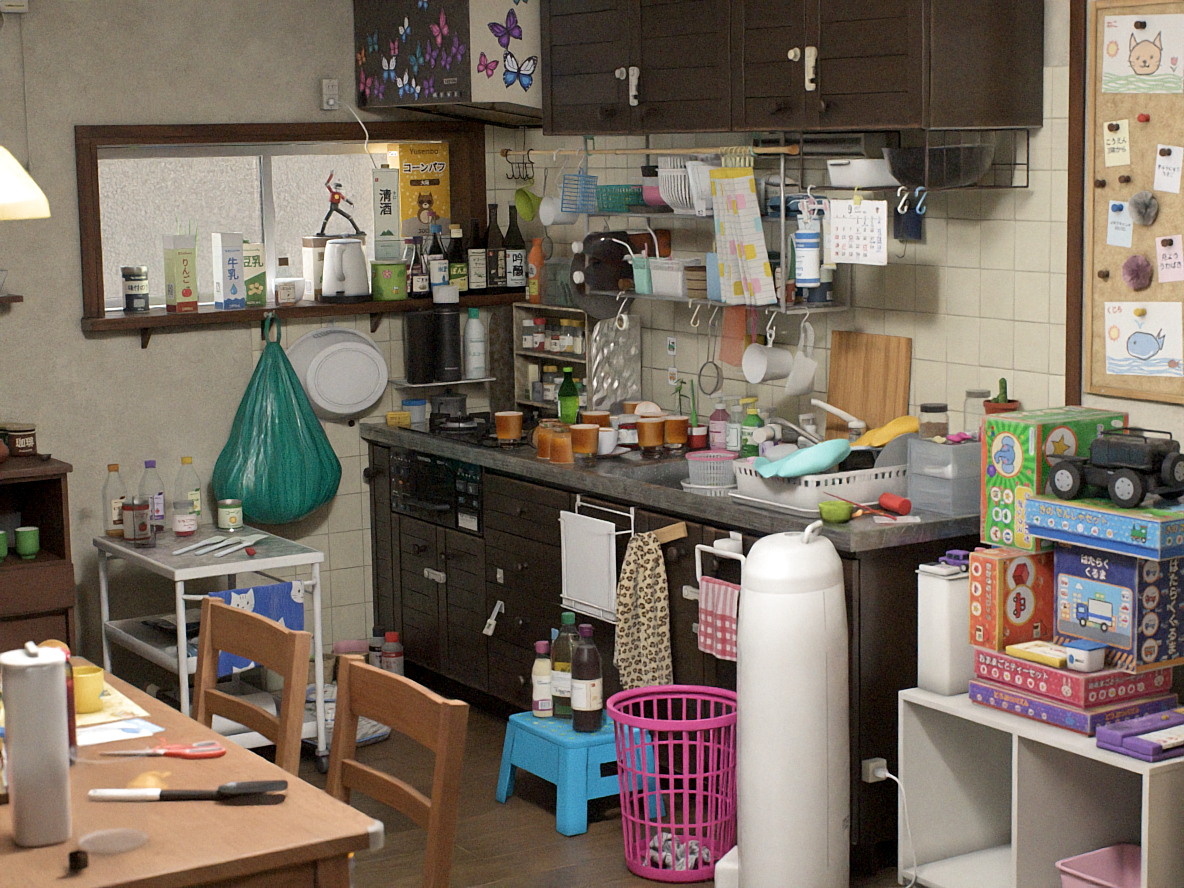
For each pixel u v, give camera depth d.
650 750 5.534
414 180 7.073
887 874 5.098
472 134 7.060
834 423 5.817
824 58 5.204
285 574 6.886
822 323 5.888
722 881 4.899
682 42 5.688
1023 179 5.193
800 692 4.695
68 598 6.044
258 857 3.161
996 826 5.166
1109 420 4.868
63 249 6.387
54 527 6.107
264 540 6.080
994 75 5.022
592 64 6.060
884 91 5.032
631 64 5.891
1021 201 5.206
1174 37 4.745
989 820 5.151
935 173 5.056
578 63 6.120
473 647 6.518
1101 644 4.604
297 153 6.992
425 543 6.719
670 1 5.717
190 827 3.283
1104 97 4.935
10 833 3.270
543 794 5.765
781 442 5.964
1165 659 4.616
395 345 7.008
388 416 6.911
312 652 5.953
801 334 5.970
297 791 3.456
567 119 6.195
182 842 3.214
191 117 6.555
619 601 5.589
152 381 6.579
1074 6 4.988
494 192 7.144
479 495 6.389
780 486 5.215
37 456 6.159
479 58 6.181
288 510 6.614
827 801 4.766
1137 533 4.474
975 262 5.359
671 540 5.548
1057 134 5.086
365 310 6.831
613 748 5.478
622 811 5.134
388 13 6.551
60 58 6.321
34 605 5.993
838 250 5.255
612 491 5.737
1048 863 4.744
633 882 5.075
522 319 7.055
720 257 5.765
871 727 5.036
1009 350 5.286
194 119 6.560
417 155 7.069
